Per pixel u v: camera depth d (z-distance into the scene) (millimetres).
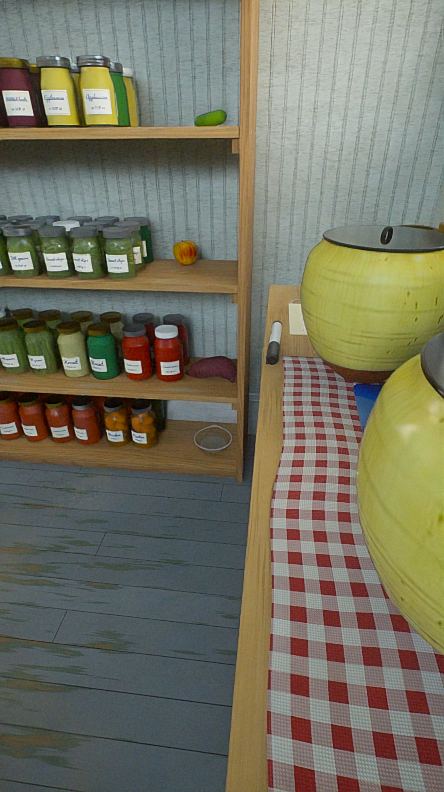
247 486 1433
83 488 1429
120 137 930
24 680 921
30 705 880
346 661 252
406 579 196
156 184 1244
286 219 1255
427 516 175
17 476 1482
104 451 1505
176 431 1606
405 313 428
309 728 224
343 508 357
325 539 330
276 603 284
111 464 1503
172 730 841
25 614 1049
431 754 214
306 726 225
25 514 1331
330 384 539
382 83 1058
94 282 1120
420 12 980
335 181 1187
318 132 1129
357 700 235
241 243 1020
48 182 1276
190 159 1199
